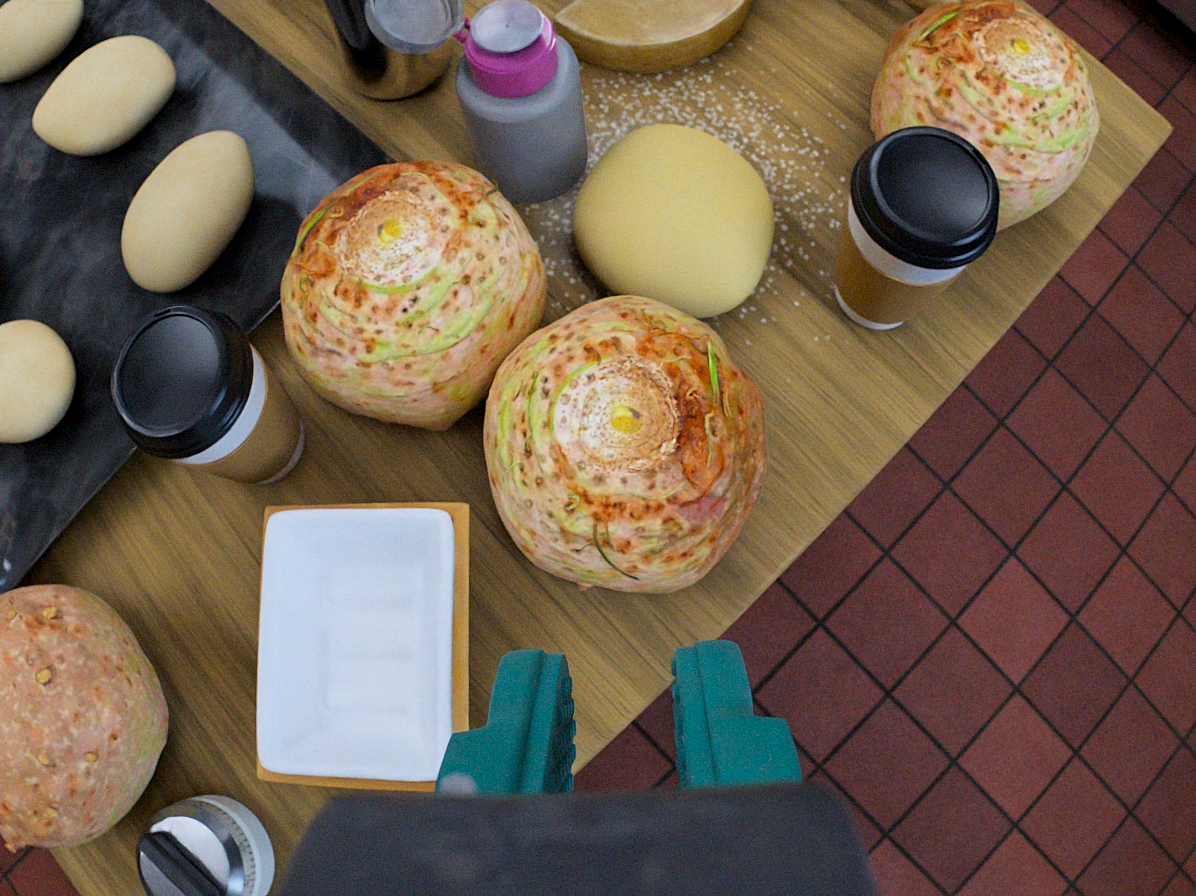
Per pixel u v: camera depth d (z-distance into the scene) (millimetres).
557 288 444
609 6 458
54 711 307
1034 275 435
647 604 402
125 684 337
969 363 424
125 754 329
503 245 356
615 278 409
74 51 512
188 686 402
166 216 417
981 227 326
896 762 1213
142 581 416
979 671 1239
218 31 490
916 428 418
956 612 1264
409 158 470
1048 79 352
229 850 346
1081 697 1217
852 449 416
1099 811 1169
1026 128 355
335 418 433
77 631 331
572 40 464
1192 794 1161
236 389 332
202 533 421
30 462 433
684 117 468
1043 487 1305
